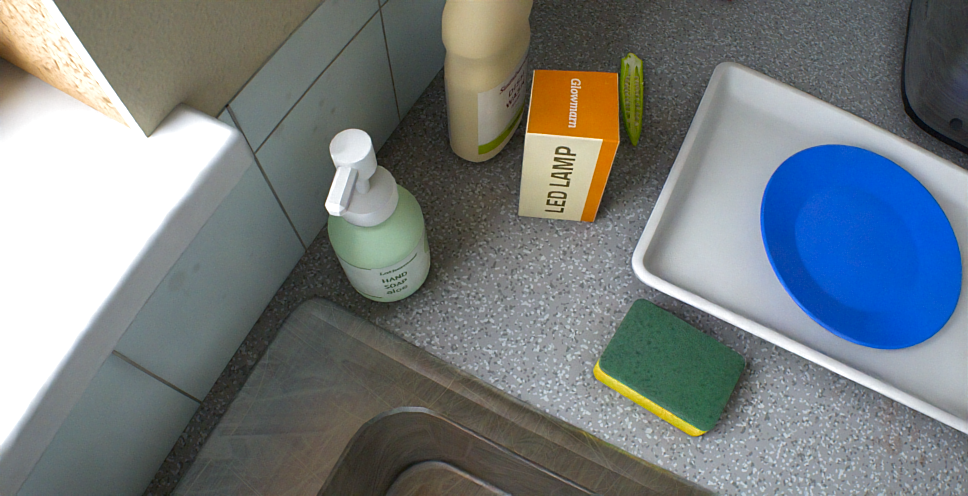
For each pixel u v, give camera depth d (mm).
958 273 479
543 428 444
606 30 633
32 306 253
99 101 289
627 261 511
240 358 468
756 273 503
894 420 446
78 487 341
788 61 620
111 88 262
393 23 479
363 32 445
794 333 478
